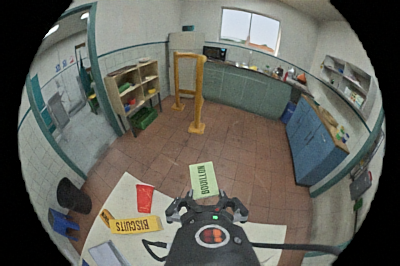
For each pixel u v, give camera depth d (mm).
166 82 2343
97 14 325
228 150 1545
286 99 1721
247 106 2158
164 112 2079
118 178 1092
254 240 277
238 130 1854
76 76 1826
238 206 167
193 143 1595
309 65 1397
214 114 2126
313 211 785
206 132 1768
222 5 1276
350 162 418
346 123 574
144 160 1329
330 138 658
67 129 1520
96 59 728
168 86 2476
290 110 1906
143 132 1675
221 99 2340
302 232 625
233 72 1819
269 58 1770
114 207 322
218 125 1907
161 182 1155
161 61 1897
